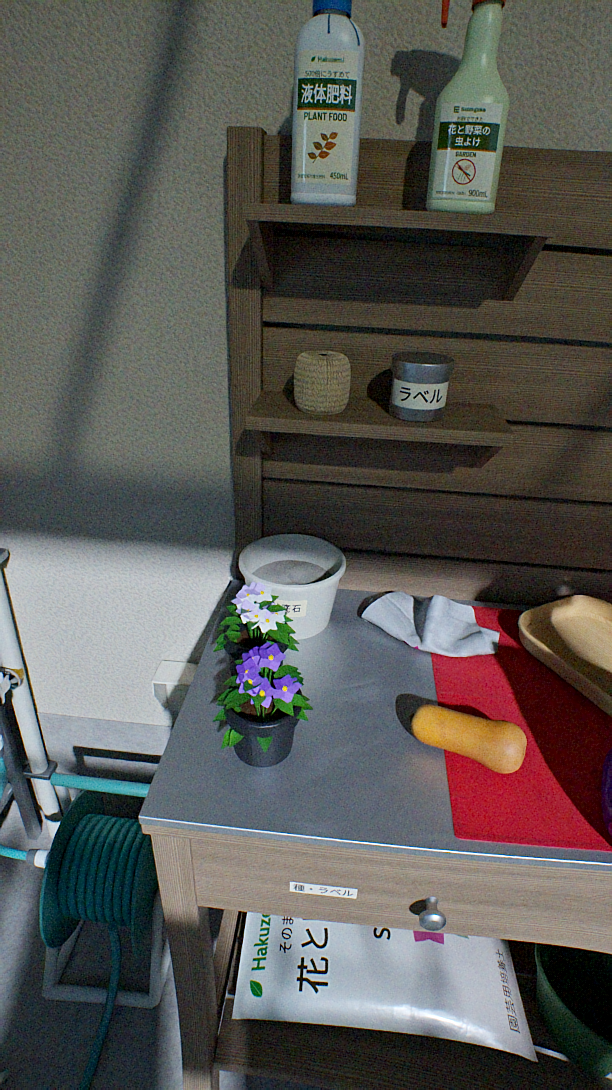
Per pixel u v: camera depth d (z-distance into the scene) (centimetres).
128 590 112.5
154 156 78.9
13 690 120.7
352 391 87.4
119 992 113.2
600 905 62.6
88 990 113.4
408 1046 93.8
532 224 63.3
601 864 58.8
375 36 70.8
